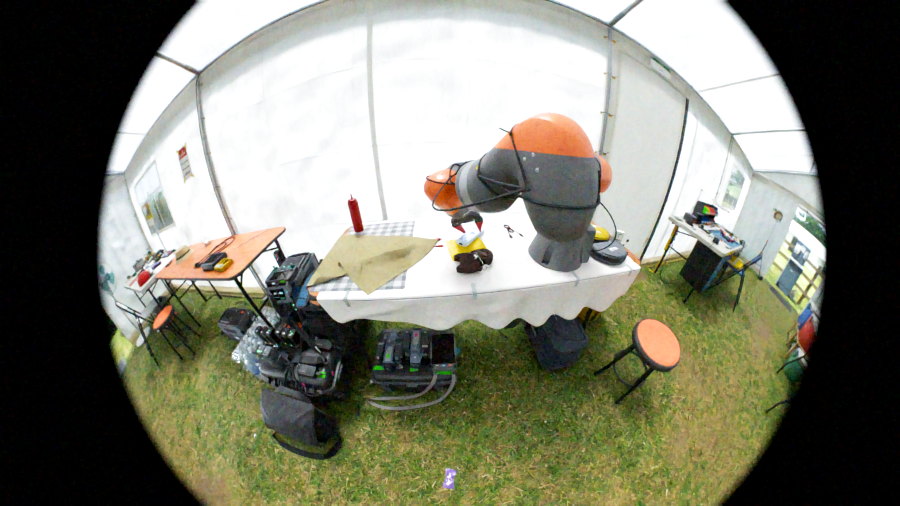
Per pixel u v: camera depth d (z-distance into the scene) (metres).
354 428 0.713
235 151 0.736
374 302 0.603
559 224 0.277
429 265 0.740
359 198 1.124
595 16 0.561
